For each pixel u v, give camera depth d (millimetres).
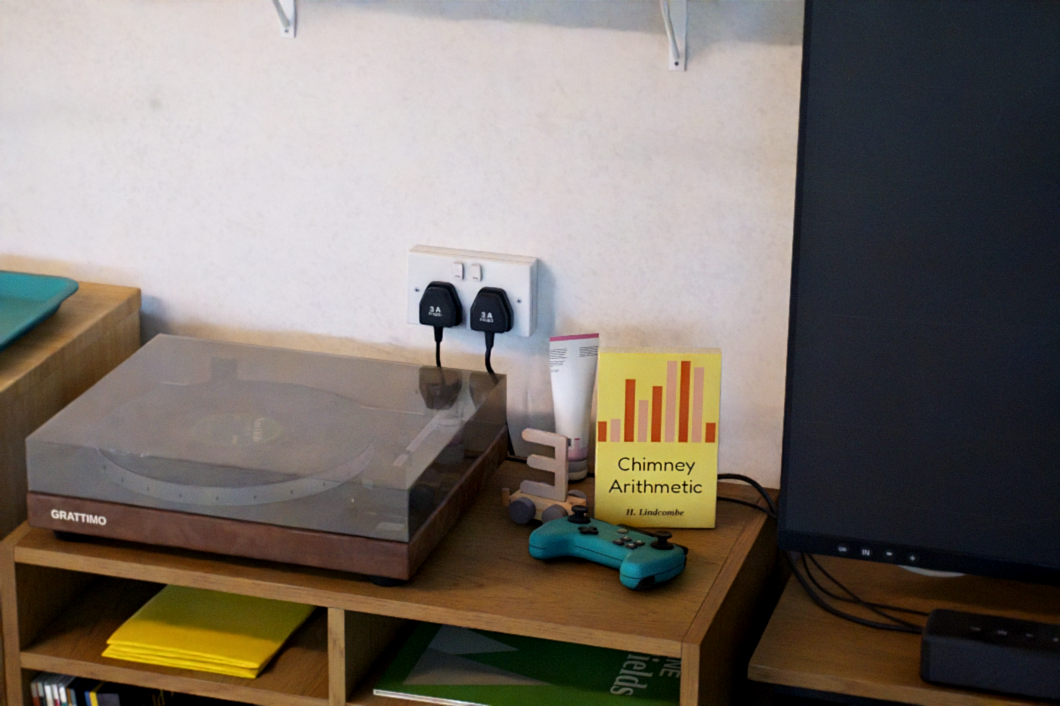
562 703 2667
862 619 2714
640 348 2734
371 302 3022
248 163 3009
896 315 2603
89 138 3057
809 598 2773
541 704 2664
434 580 2663
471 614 2598
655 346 2938
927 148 2538
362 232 2996
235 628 2811
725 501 2861
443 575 2675
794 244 2610
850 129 2554
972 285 2571
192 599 2873
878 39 2517
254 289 3060
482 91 2897
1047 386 2582
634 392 2735
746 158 2834
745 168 2838
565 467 2776
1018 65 2486
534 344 2980
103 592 2910
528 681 2711
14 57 3051
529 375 2994
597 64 2848
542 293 2956
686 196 2868
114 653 2761
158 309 3106
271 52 2955
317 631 2826
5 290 3025
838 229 2591
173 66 2996
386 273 3004
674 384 2733
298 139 2981
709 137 2838
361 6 2905
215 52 2975
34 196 3104
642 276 2914
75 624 2835
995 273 2560
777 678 2625
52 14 3018
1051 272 2543
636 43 2827
